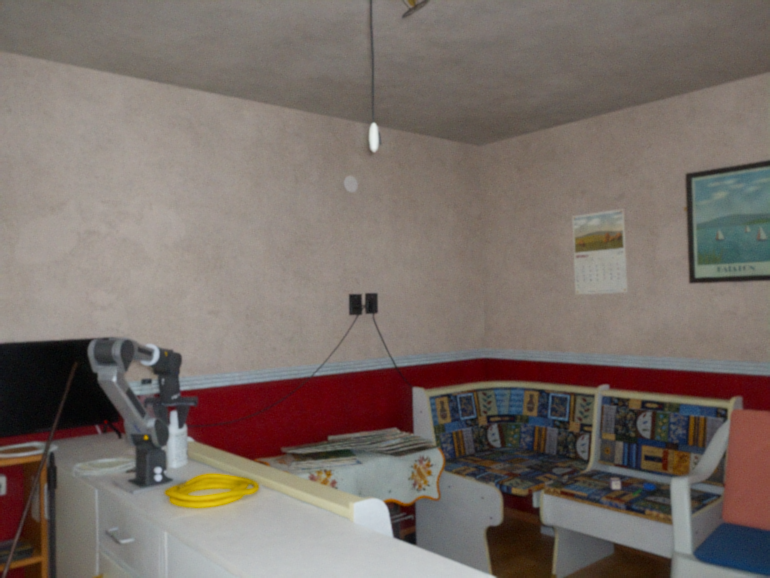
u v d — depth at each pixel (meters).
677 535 2.265
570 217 3.609
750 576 2.041
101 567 1.827
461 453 3.447
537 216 3.774
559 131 3.660
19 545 2.215
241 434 3.000
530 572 3.110
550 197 3.706
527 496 3.836
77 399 2.449
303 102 3.128
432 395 3.395
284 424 3.146
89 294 2.597
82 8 2.094
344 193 3.417
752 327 2.910
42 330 2.485
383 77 2.805
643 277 3.292
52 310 2.509
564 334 3.641
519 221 3.870
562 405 3.443
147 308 2.742
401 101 3.148
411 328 3.689
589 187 3.520
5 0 2.028
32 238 2.473
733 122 2.966
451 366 3.884
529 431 3.568
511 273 3.917
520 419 3.617
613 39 2.449
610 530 2.739
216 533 1.416
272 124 3.154
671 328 3.186
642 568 3.125
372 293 3.506
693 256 3.090
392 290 3.608
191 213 2.878
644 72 2.819
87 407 2.470
